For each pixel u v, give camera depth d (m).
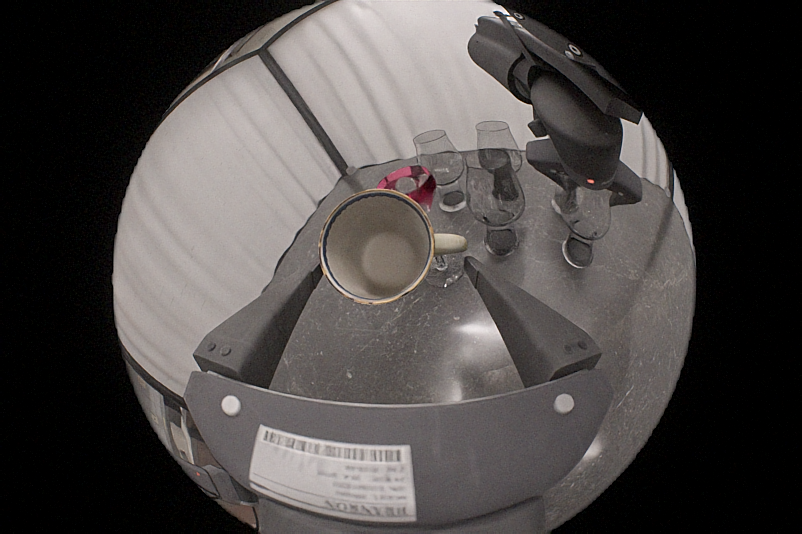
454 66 0.366
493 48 0.057
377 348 0.375
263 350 0.063
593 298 0.263
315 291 0.517
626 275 0.241
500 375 0.276
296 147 0.634
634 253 0.243
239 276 0.555
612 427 0.130
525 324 0.072
